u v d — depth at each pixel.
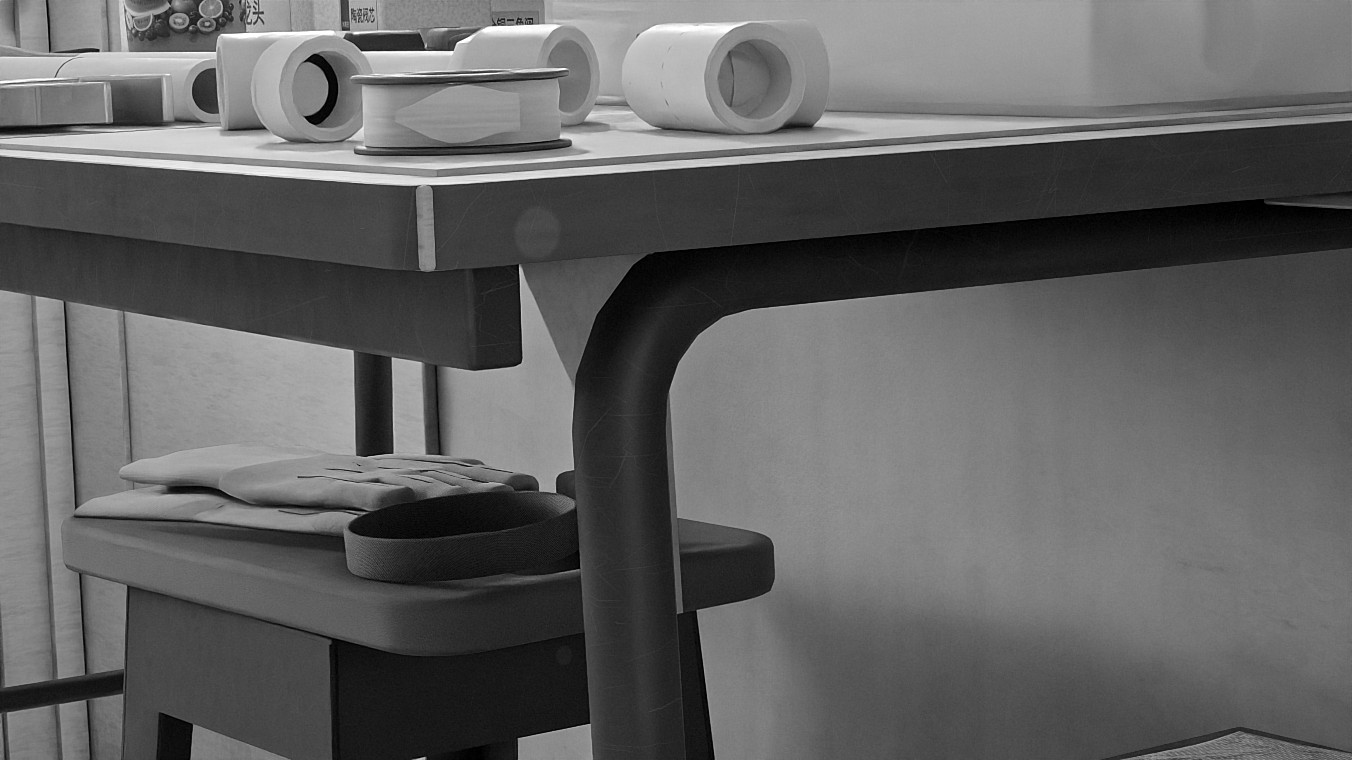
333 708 1.599
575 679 1.688
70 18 2.844
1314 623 1.465
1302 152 0.777
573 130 0.834
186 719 1.730
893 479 1.731
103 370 2.859
